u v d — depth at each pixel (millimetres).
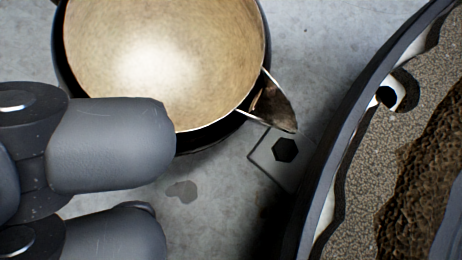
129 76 232
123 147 81
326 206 119
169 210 240
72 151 79
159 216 238
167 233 237
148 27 230
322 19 279
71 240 87
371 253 112
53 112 78
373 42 284
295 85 268
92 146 80
